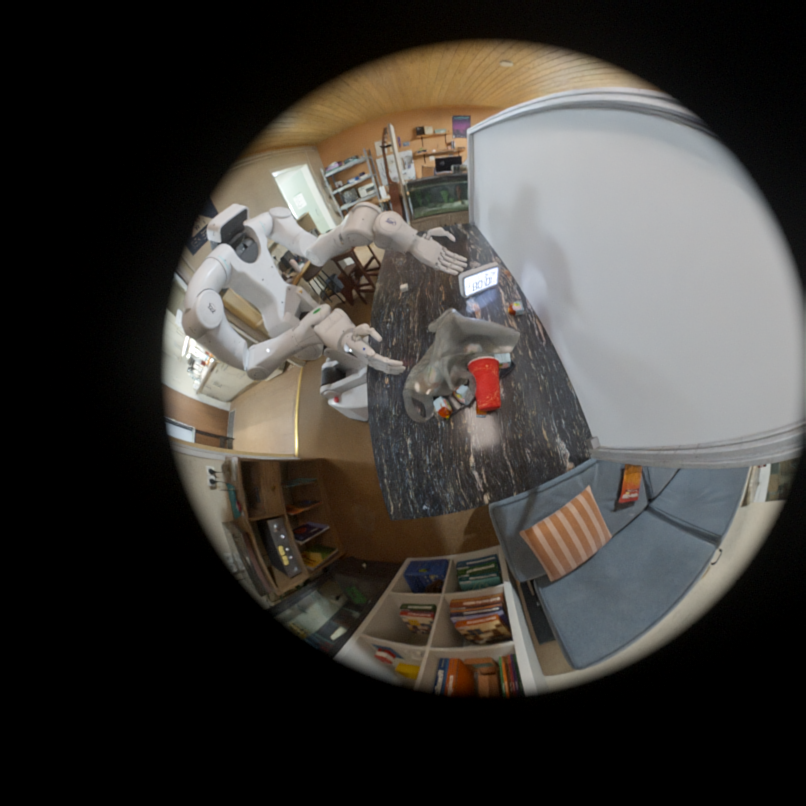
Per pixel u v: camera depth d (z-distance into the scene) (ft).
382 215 0.807
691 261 0.275
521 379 1.506
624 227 0.505
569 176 0.592
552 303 1.453
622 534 1.520
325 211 4.180
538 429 1.332
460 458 1.221
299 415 3.268
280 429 2.938
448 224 3.536
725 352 0.232
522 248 1.588
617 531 1.553
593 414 1.250
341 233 0.748
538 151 0.623
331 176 3.124
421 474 1.146
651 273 0.491
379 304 1.846
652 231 0.379
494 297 1.903
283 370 3.813
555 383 1.501
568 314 1.278
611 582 0.776
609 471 2.035
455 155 5.171
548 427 1.339
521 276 1.865
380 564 1.778
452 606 0.953
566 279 1.143
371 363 1.189
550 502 1.874
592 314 1.009
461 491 1.111
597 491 1.948
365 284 4.151
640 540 1.177
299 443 2.925
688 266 0.298
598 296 0.898
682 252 0.296
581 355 1.263
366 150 2.910
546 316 1.634
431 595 1.124
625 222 0.483
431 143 4.033
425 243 1.208
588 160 0.403
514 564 1.449
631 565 0.866
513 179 1.098
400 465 1.159
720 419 0.257
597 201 0.553
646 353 0.663
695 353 0.380
